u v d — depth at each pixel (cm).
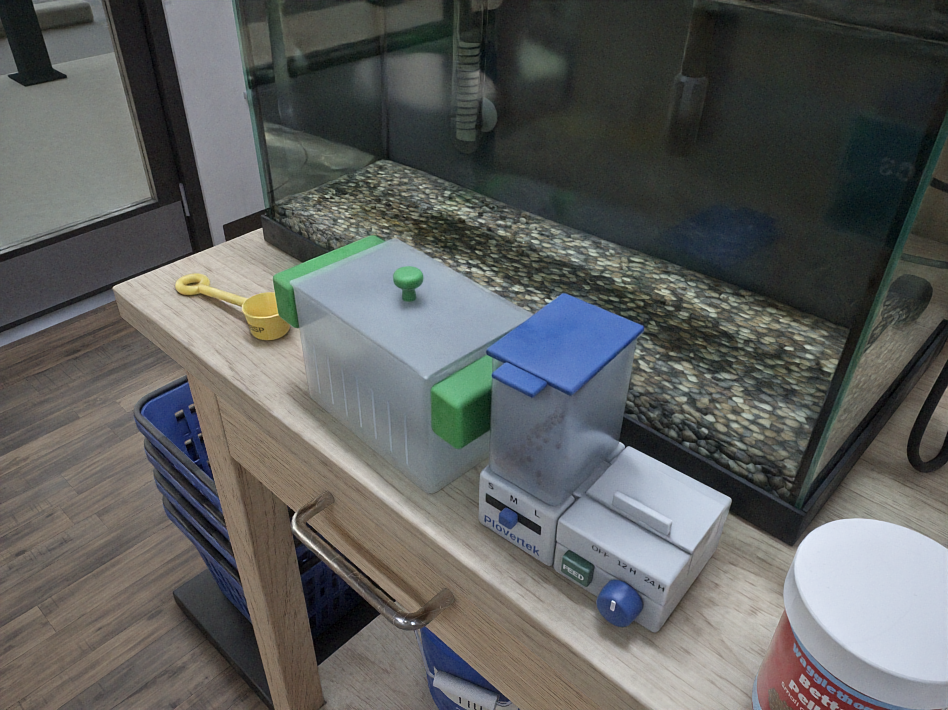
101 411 181.0
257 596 86.0
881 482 47.6
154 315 61.1
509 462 41.6
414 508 45.3
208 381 58.0
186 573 144.7
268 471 66.2
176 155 217.9
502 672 51.7
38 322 208.9
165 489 117.0
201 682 127.4
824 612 28.8
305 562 116.8
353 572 52.9
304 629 93.2
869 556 31.0
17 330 205.8
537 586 41.1
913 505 46.1
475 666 54.2
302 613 91.4
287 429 51.4
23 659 130.3
